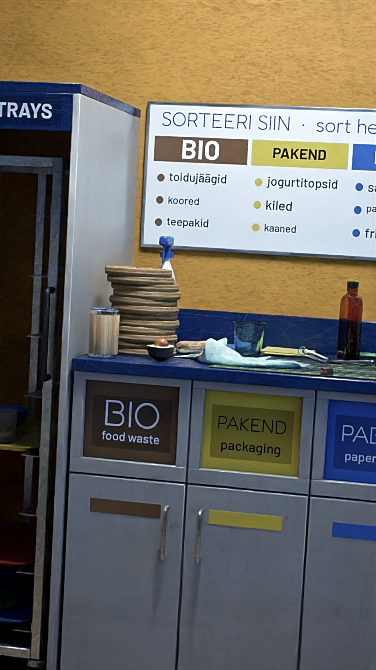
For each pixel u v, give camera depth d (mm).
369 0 3448
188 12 3553
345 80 3477
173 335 3210
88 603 3107
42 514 3165
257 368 3030
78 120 3002
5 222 3710
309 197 3507
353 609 2972
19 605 3396
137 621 3084
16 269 3714
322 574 2981
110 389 3075
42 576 3177
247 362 3041
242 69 3534
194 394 3013
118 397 3073
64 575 3158
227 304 3591
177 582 3056
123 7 3590
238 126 3533
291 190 3516
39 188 3598
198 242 3581
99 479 3078
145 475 3053
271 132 3515
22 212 3697
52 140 3662
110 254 3375
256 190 3536
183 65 3567
